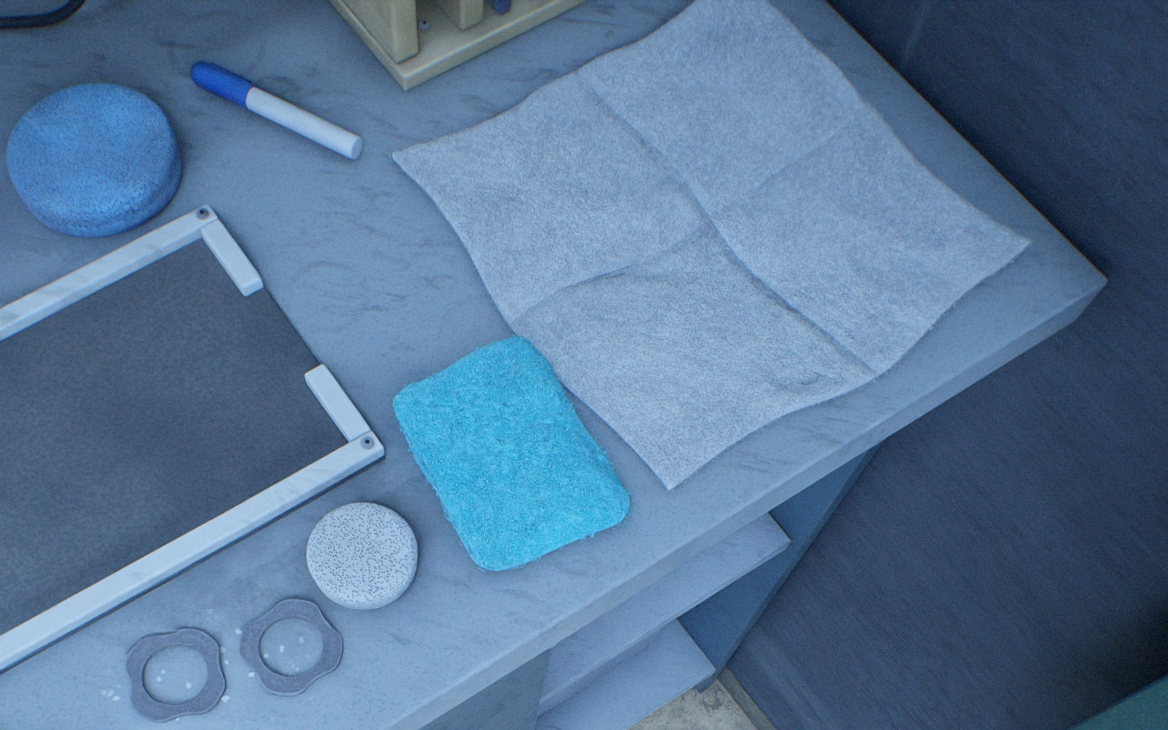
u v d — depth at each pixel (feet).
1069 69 1.910
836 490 3.040
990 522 2.739
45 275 2.033
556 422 1.869
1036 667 2.902
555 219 2.048
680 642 4.580
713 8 2.205
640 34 2.205
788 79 2.146
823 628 3.797
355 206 2.078
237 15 2.227
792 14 2.219
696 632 4.506
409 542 1.782
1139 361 2.099
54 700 1.776
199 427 1.918
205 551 1.825
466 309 2.004
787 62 2.153
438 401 1.889
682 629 4.598
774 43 2.166
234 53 2.196
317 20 2.222
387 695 1.778
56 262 2.042
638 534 1.865
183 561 1.813
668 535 1.864
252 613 1.822
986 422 2.555
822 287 1.995
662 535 1.864
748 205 2.051
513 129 2.114
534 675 2.527
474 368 1.905
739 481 1.894
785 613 3.981
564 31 2.209
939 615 3.155
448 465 1.847
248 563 1.850
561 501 1.826
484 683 1.875
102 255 2.046
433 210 2.074
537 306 1.990
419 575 1.842
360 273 2.031
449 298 2.011
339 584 1.759
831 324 1.973
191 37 2.210
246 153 2.118
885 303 1.981
